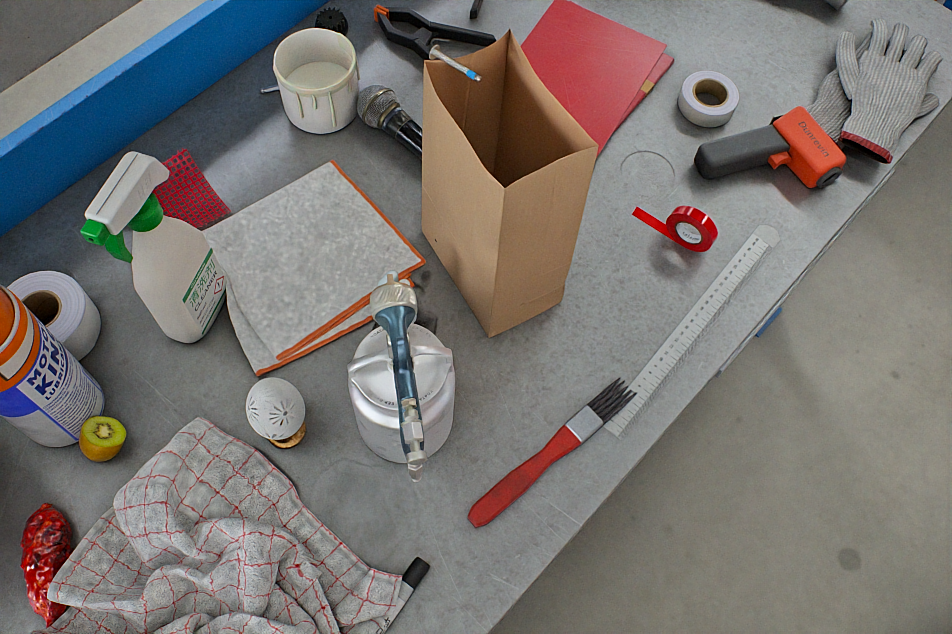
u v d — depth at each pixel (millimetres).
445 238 917
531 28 1136
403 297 673
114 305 940
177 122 1049
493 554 840
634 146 1059
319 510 852
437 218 911
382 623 786
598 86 1086
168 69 1001
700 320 958
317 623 765
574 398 914
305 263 961
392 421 765
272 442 876
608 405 903
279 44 1002
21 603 803
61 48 880
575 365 930
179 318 866
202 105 1061
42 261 960
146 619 765
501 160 932
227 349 923
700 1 1169
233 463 830
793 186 1043
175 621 760
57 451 867
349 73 986
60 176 980
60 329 871
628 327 952
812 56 1135
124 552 822
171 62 998
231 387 904
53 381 776
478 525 842
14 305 711
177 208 996
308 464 872
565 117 735
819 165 1008
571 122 731
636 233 1005
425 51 1088
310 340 924
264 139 1043
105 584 788
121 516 797
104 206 706
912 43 1112
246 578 761
